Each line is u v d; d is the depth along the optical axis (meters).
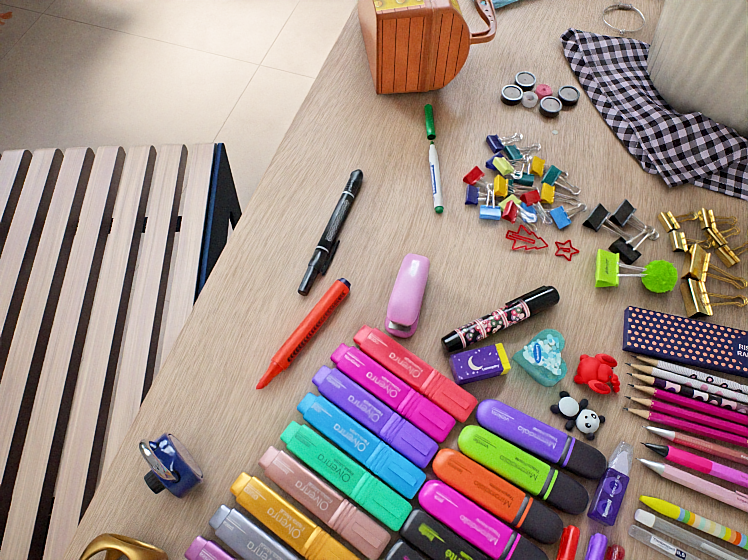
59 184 0.926
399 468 0.417
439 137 0.580
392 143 0.577
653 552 0.402
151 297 0.830
